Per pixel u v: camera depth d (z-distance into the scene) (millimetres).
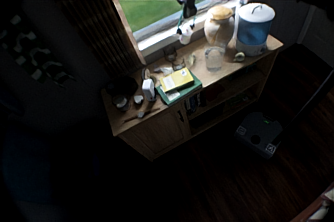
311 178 1169
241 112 1591
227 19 876
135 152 1519
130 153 1604
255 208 1165
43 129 1137
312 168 1204
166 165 1476
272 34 1551
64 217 1077
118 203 1312
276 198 1165
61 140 1313
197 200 1282
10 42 565
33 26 665
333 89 1495
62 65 877
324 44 1569
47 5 638
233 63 999
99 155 1155
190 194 1315
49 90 946
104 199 1421
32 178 898
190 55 1042
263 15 798
